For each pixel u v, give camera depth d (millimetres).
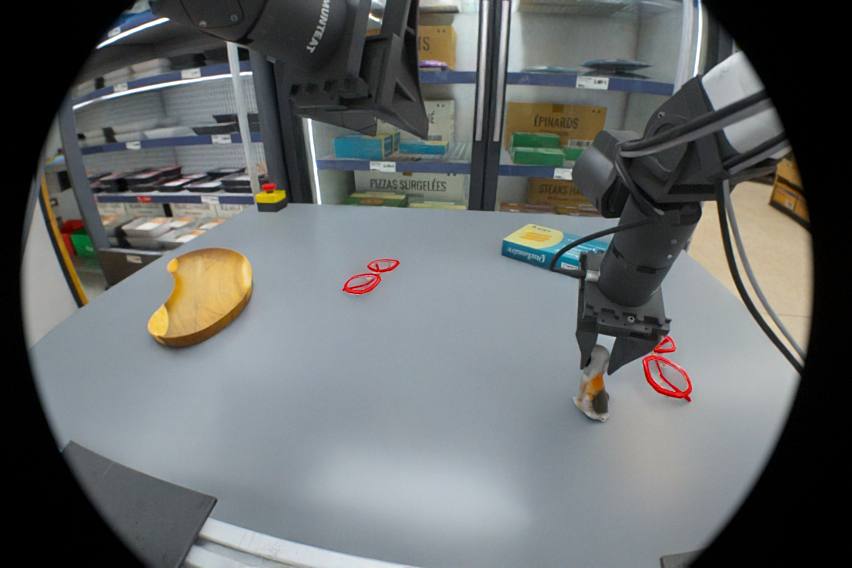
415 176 1634
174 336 477
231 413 391
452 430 375
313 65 218
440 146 1430
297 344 505
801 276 2205
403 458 345
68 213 2687
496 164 1139
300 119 1232
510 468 333
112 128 1581
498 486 317
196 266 715
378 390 427
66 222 2292
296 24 185
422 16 1538
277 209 1061
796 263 2412
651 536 262
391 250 803
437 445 358
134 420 371
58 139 2330
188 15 152
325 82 221
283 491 310
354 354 486
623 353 343
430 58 1423
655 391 414
